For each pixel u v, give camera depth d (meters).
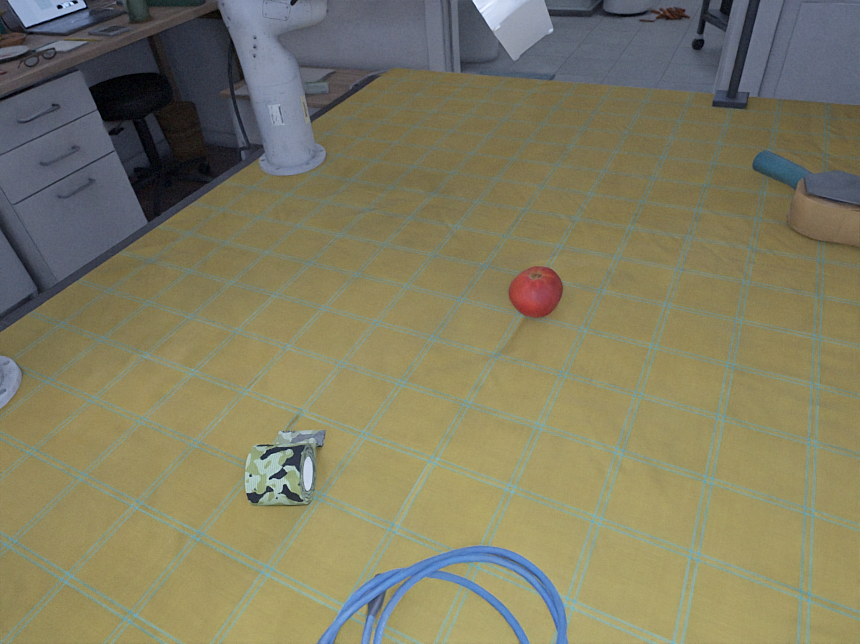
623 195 0.946
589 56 3.752
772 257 0.793
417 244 0.889
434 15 2.235
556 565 0.501
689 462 0.565
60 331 0.802
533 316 0.722
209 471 0.605
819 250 0.796
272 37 0.975
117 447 0.639
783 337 0.680
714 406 0.613
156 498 0.585
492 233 0.895
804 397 0.612
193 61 2.909
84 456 0.633
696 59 3.552
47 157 1.982
